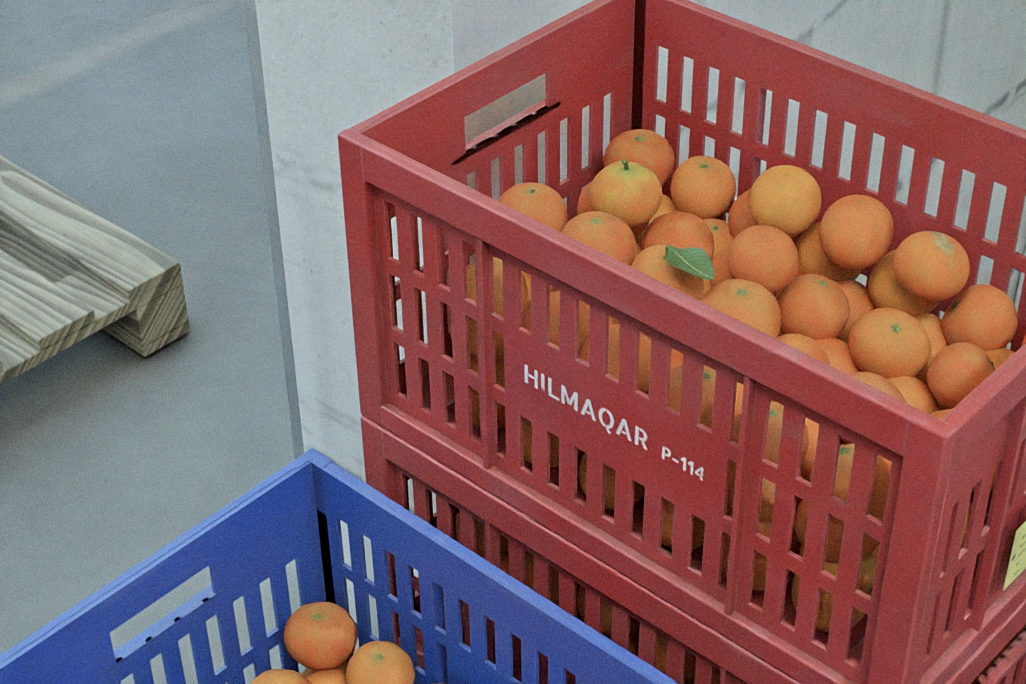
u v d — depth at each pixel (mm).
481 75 1345
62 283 2976
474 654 1347
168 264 2977
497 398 1298
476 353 1328
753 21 1780
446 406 1355
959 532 1107
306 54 1594
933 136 1309
